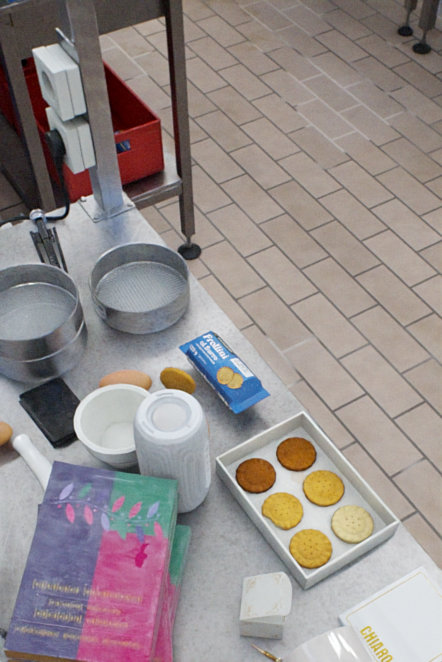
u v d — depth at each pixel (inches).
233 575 35.29
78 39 40.37
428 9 117.97
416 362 86.17
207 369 40.05
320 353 86.93
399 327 89.23
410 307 91.08
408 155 108.13
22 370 40.82
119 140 80.62
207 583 35.06
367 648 30.46
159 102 115.65
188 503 35.73
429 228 99.21
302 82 118.80
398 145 109.48
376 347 87.45
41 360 40.38
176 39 72.98
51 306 42.18
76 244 48.24
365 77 119.62
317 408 82.44
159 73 120.24
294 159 107.59
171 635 33.65
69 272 46.78
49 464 37.67
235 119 113.13
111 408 39.16
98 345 43.38
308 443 38.98
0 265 47.14
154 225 99.52
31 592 29.34
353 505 36.97
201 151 108.64
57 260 46.67
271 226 99.42
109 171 47.65
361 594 34.75
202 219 100.21
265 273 94.40
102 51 123.97
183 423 32.22
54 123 44.22
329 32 127.42
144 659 28.62
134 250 45.82
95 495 32.14
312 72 120.43
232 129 111.69
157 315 42.78
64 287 42.79
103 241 48.40
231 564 35.60
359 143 109.75
